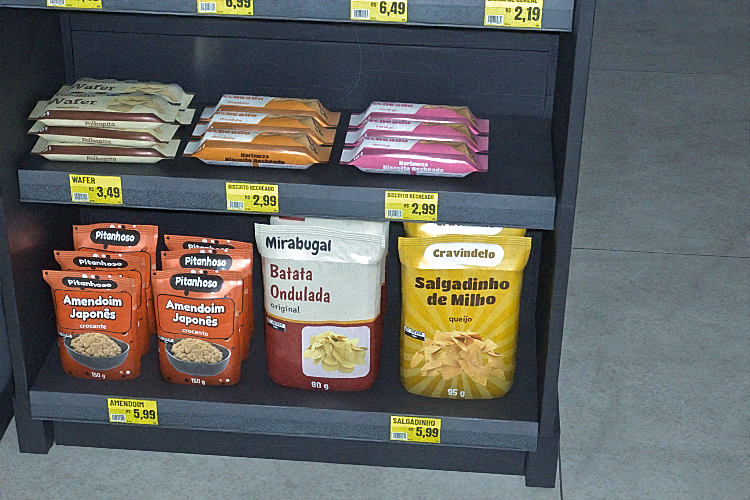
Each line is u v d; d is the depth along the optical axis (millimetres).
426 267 1722
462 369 1797
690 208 2596
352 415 1807
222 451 1916
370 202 1716
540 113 1902
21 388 1835
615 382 2096
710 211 2586
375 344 1812
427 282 1743
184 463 1911
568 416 2019
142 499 1843
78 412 1844
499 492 1866
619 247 2461
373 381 1843
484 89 1892
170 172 1736
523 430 1795
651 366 2135
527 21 1580
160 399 1822
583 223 2538
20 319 1788
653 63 3231
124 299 1799
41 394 1835
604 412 2029
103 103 1744
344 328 1783
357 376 1825
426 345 1781
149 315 1925
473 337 1774
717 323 2246
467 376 1802
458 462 1889
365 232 1816
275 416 1819
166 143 1731
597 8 3557
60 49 1897
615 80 3138
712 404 2050
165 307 1798
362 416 1807
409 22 1591
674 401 2055
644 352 2169
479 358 1784
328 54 1886
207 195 1732
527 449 1804
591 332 2217
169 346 1823
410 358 1804
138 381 1856
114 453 1928
